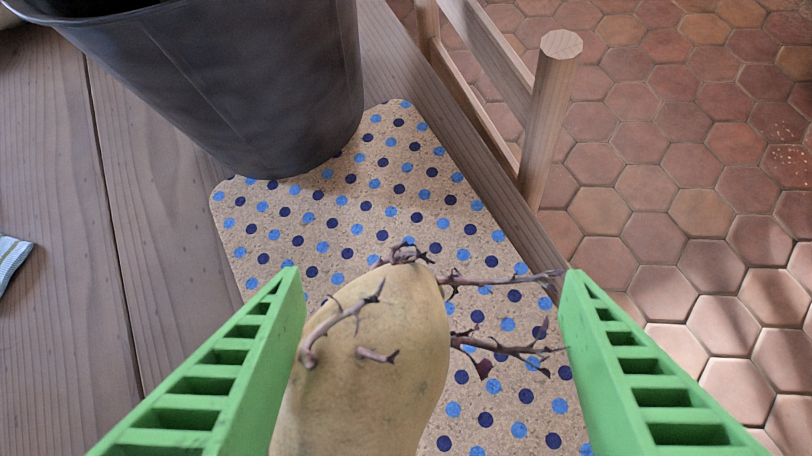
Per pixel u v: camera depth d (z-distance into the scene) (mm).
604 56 1558
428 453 406
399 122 567
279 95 419
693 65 1493
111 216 570
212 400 98
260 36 355
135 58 346
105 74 680
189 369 105
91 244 551
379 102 591
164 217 554
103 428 454
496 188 517
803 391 1054
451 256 483
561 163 1400
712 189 1304
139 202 569
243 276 503
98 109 649
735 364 1098
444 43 1669
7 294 536
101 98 659
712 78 1462
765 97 1409
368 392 125
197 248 530
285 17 356
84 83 678
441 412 419
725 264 1204
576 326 125
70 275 536
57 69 701
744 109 1399
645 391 99
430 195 518
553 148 498
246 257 512
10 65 721
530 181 549
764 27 1528
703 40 1533
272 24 353
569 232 1296
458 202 510
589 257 1258
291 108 442
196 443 89
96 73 684
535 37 1626
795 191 1267
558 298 456
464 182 520
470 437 407
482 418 413
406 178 531
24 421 467
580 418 403
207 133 453
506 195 512
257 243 518
